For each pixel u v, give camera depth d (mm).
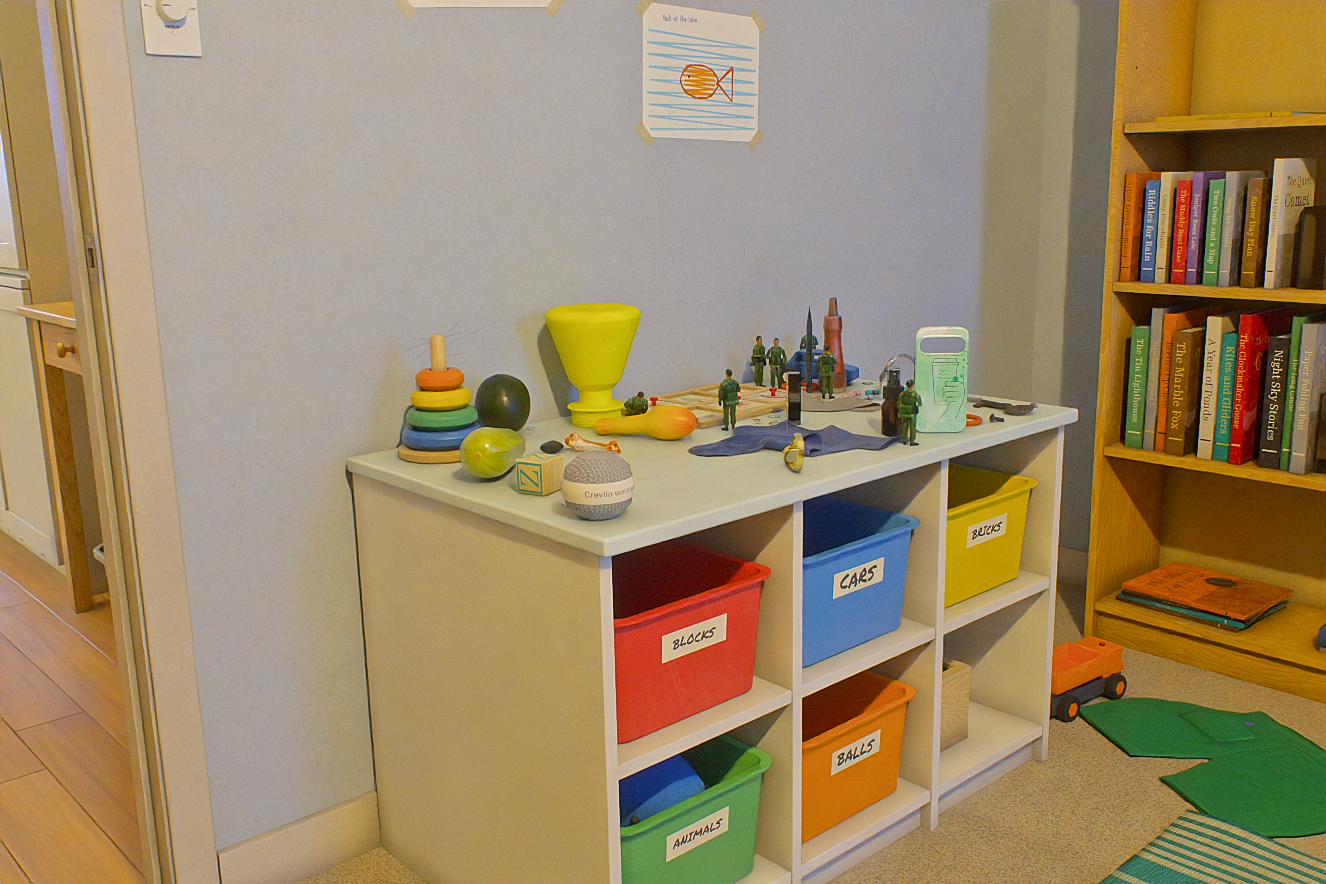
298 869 1794
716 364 2245
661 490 1523
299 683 1766
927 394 1801
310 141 1658
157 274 1547
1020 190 2832
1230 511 2650
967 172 2682
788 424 1843
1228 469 2350
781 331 2351
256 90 1598
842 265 2444
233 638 1688
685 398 2106
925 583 1823
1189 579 2614
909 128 2523
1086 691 2300
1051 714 2243
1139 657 2537
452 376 1701
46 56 1481
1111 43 2705
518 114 1876
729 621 1550
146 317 1532
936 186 2614
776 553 1595
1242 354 2316
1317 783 1991
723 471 1612
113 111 1472
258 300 1641
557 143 1933
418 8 1737
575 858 1481
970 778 1988
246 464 1664
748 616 1573
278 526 1708
